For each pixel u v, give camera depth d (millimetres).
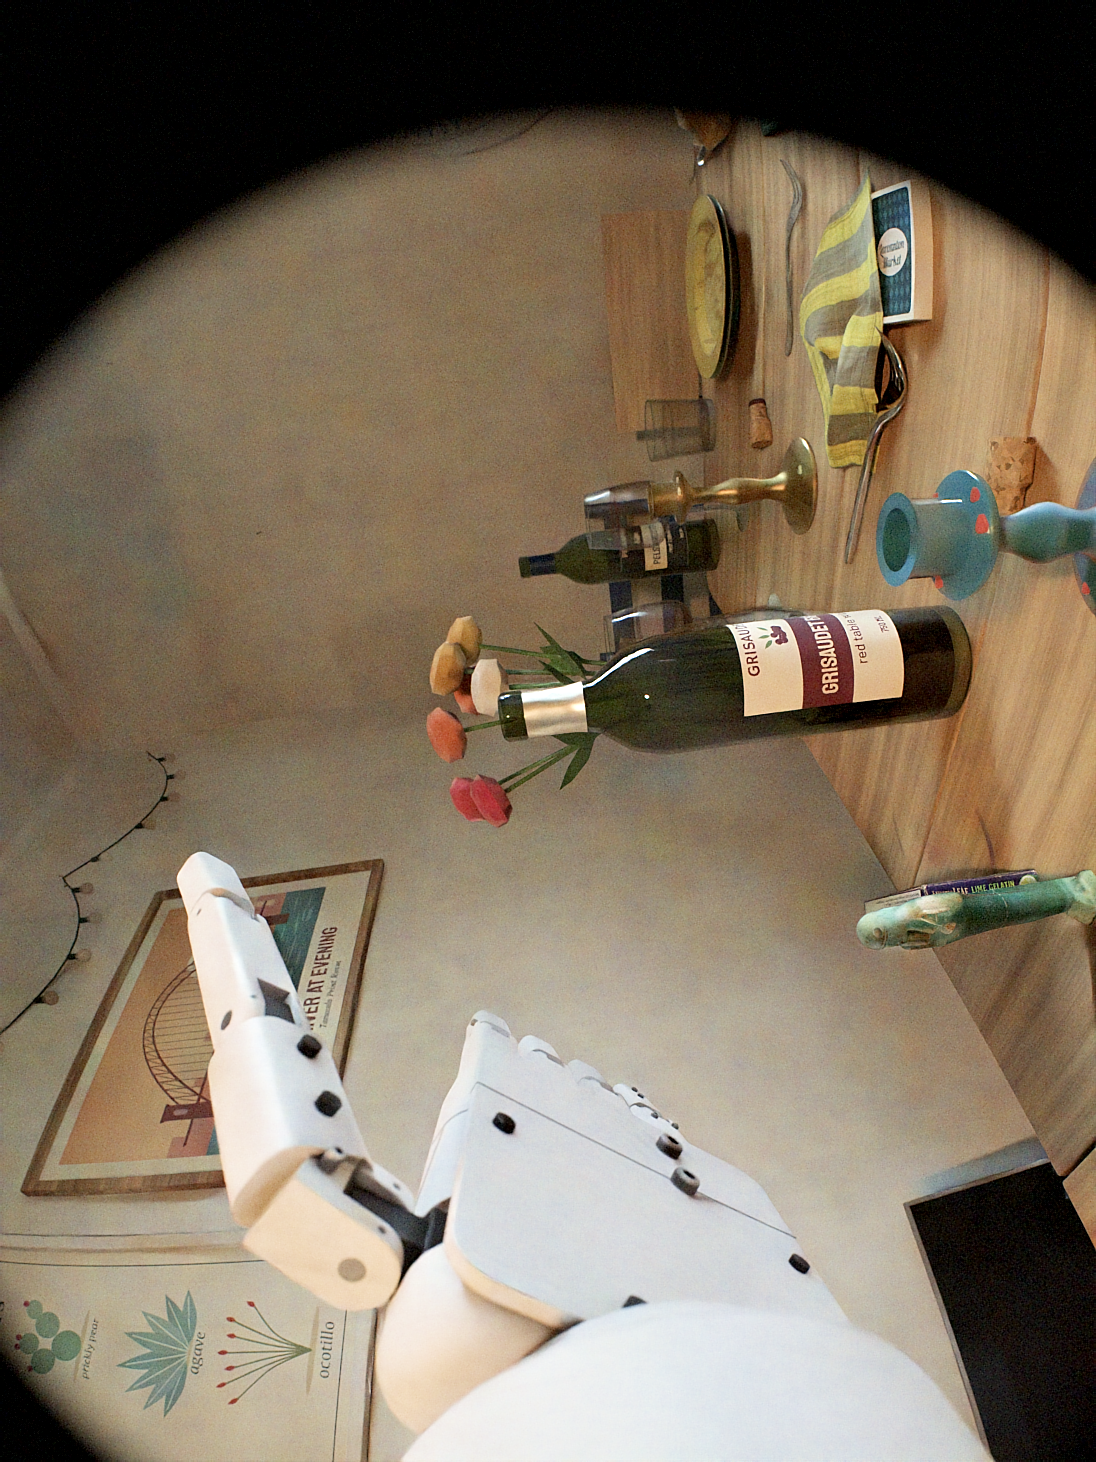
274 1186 89
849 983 1035
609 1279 89
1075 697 314
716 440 882
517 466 1525
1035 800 359
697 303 771
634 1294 89
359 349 1320
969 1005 459
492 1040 192
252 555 1581
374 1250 86
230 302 1212
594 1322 76
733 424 793
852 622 398
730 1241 122
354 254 1193
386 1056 1015
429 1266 84
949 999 995
